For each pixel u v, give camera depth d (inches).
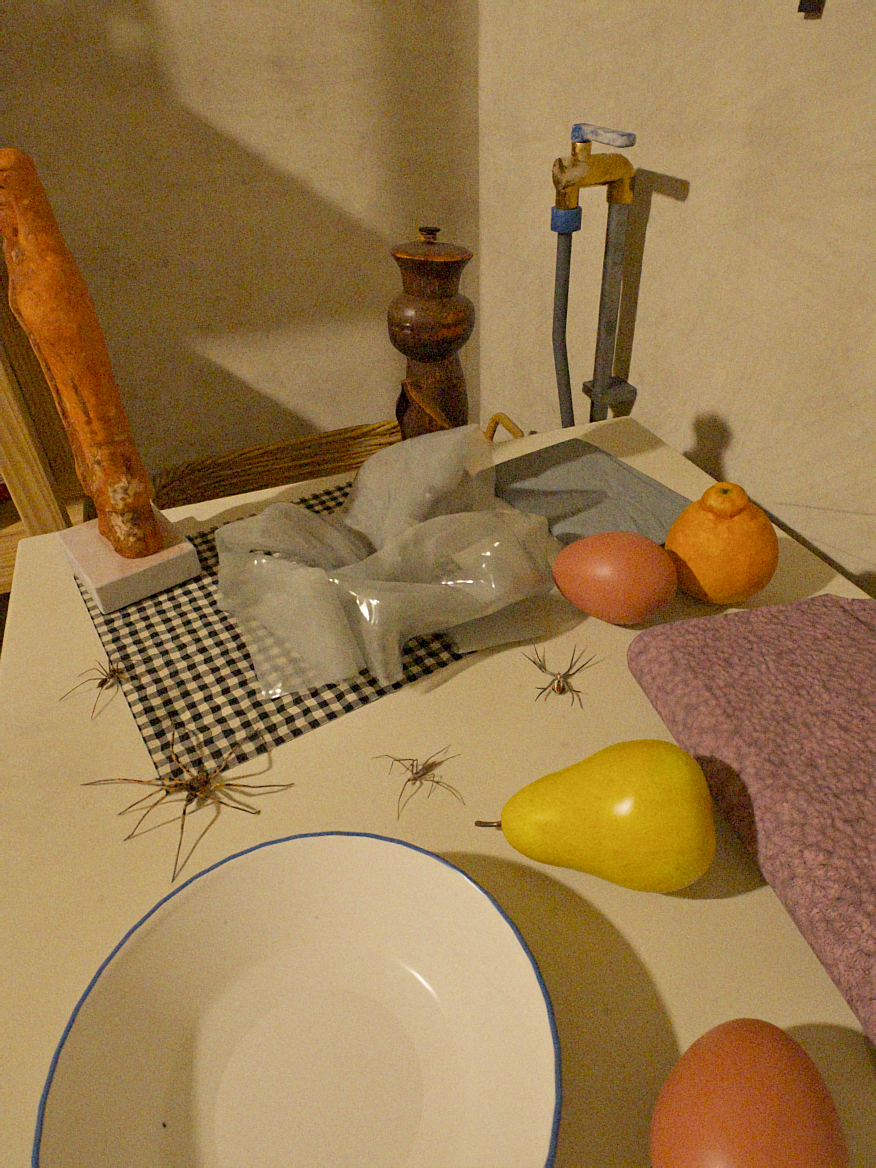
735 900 13.48
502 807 15.21
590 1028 11.91
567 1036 11.83
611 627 19.40
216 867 12.37
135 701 17.90
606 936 13.06
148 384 45.51
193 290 43.42
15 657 19.34
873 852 12.41
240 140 40.07
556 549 22.22
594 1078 11.36
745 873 13.89
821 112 22.01
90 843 14.91
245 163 40.74
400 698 17.70
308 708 17.51
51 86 36.23
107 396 18.10
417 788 15.66
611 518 22.74
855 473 23.91
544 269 40.16
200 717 17.41
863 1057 11.44
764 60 23.50
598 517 22.76
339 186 42.93
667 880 12.36
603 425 28.46
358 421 51.54
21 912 13.81
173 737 16.38
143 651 19.24
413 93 41.56
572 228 29.39
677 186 28.67
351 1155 10.51
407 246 19.68
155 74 37.31
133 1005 11.20
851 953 11.47
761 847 13.18
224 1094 11.16
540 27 35.04
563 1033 11.86
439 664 18.51
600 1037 11.80
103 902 13.91
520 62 37.49
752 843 13.42
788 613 17.52
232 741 16.81
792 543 22.01
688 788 12.43
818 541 26.09
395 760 15.78
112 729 17.27
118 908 13.80
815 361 24.37
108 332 43.15
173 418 47.17
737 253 26.53
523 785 15.62
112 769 16.35
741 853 14.21
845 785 13.42
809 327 24.28
